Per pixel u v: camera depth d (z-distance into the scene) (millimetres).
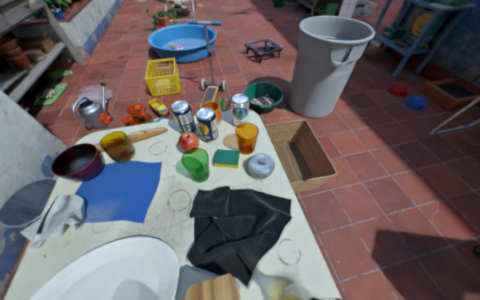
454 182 1352
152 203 525
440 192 1304
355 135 1654
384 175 1391
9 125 1144
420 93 2054
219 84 2038
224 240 451
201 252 425
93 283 404
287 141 1556
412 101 1943
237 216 475
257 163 562
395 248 1080
